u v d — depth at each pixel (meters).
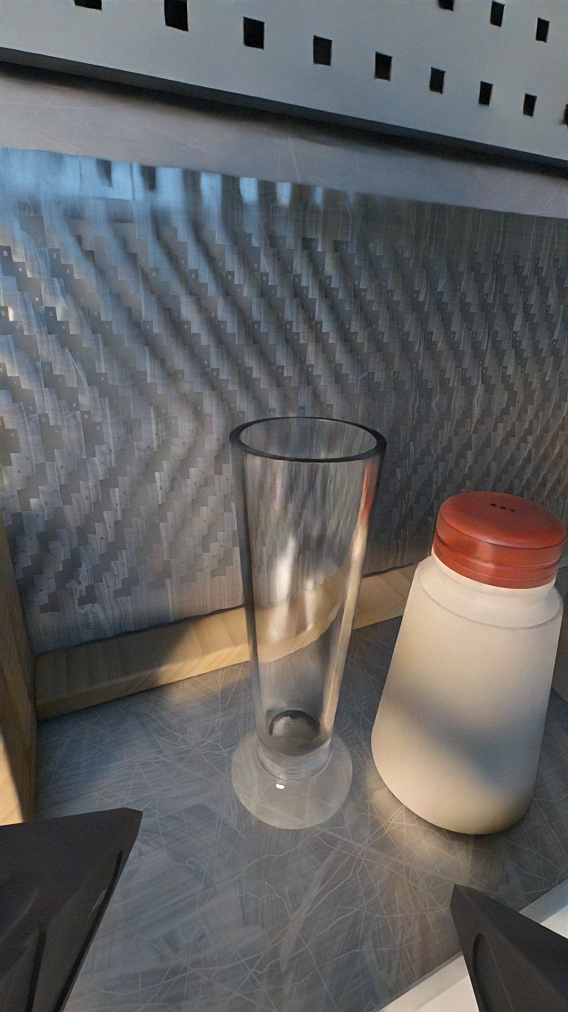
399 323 0.250
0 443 0.189
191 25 0.224
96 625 0.230
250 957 0.134
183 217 0.191
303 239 0.214
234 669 0.235
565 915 0.121
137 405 0.206
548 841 0.165
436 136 0.299
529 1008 0.070
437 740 0.159
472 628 0.145
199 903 0.145
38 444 0.195
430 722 0.160
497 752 0.155
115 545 0.223
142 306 0.195
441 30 0.273
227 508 0.241
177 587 0.242
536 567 0.140
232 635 0.241
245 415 0.229
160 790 0.177
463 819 0.163
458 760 0.158
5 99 0.221
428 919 0.143
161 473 0.220
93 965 0.131
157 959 0.132
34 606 0.214
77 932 0.070
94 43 0.212
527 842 0.165
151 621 0.243
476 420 0.293
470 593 0.148
